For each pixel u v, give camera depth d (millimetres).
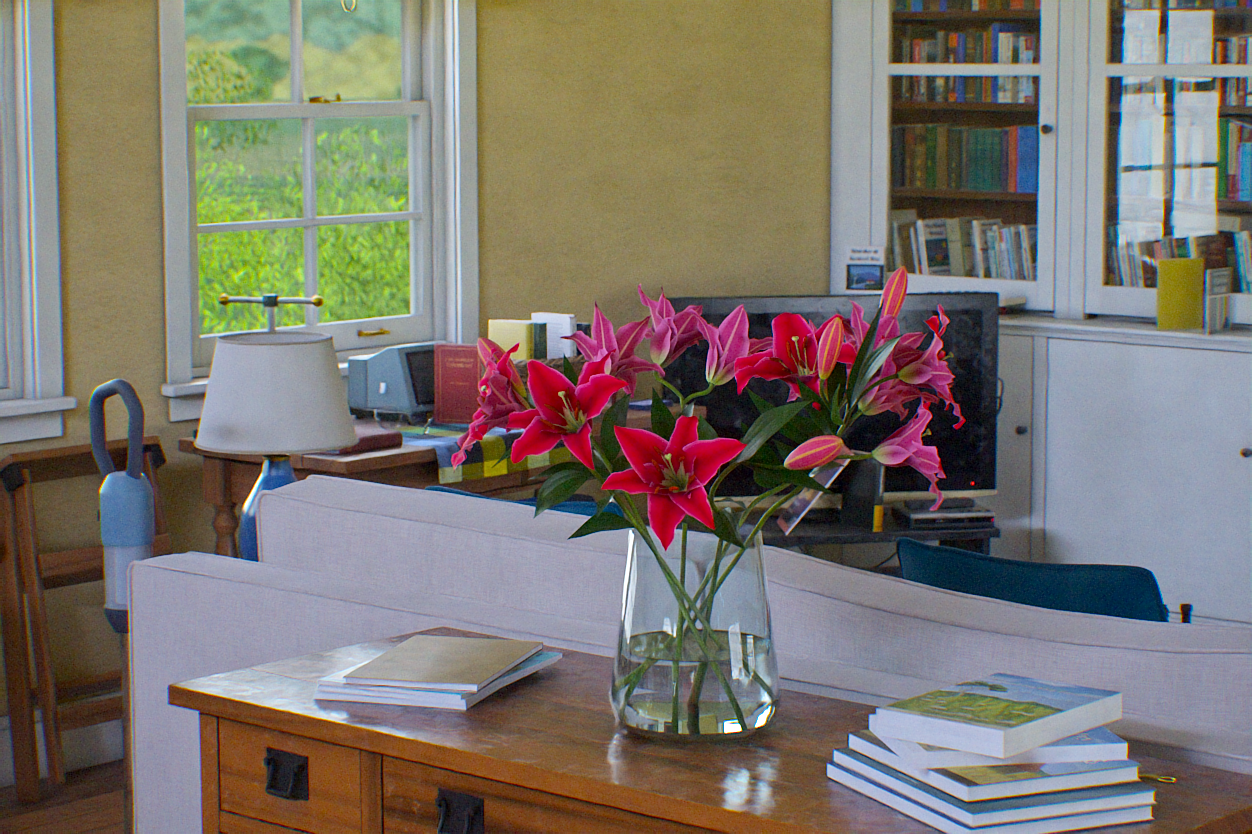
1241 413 7707
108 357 6645
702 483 3385
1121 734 3596
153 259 6722
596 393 3462
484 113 7521
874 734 3394
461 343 7505
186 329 6794
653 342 3848
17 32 6396
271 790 3829
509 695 3867
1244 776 3428
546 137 7708
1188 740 3568
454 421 6871
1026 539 8198
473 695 3797
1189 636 3753
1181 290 7846
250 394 5235
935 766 3234
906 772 3290
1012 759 3249
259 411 5229
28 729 6323
